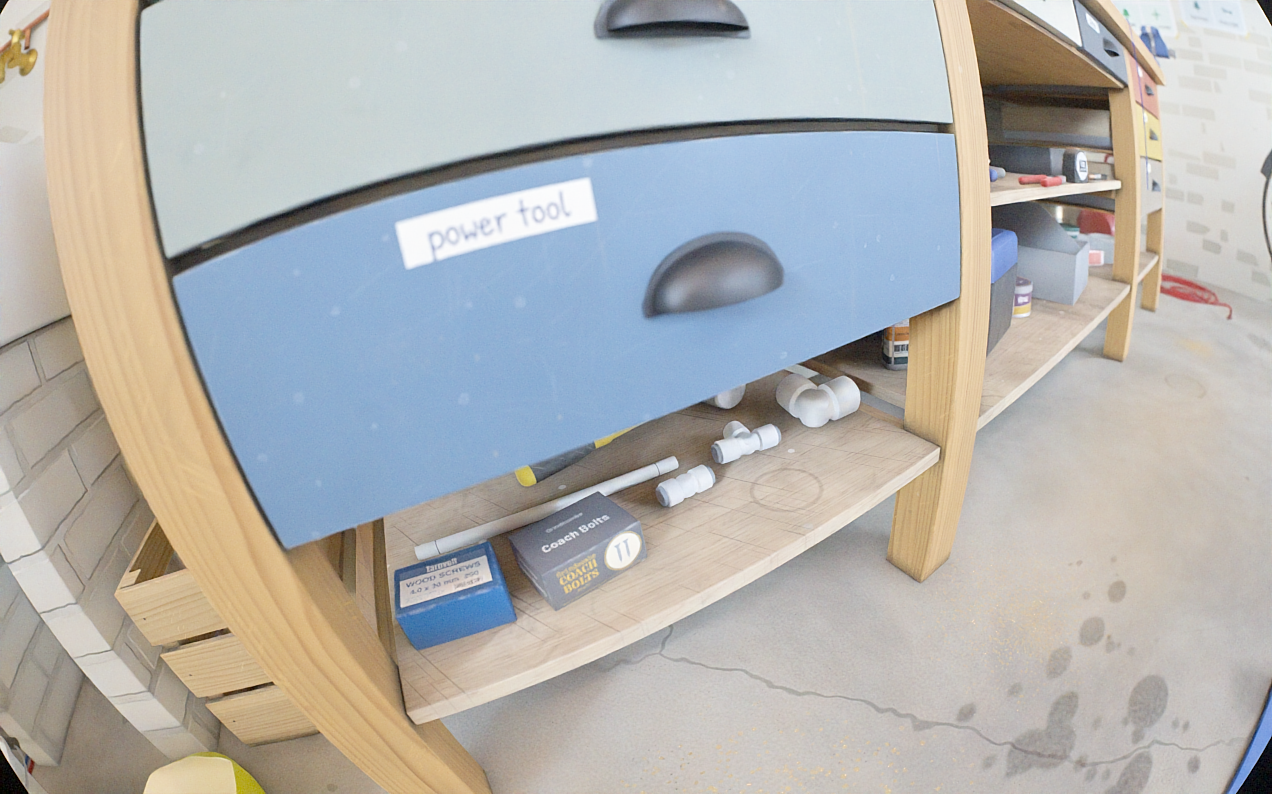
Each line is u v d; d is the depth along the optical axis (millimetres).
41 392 321
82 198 136
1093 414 815
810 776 396
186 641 397
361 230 216
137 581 350
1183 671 281
